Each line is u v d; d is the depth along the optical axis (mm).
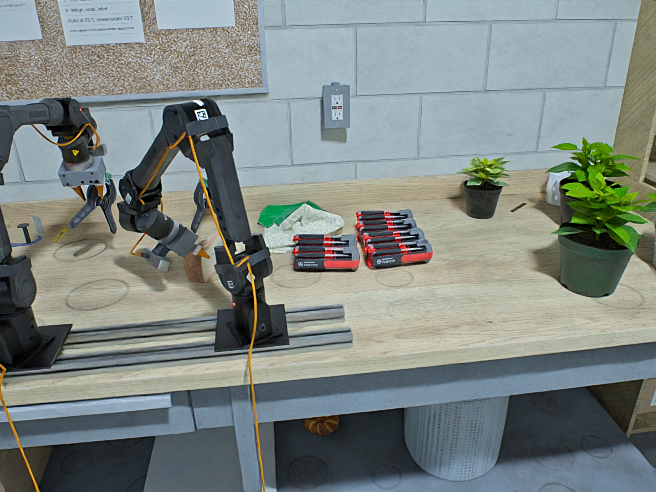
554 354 1080
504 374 1086
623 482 1482
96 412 946
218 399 1022
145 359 941
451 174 1690
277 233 1443
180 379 942
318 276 1256
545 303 1121
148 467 1580
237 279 912
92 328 1021
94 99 1451
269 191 1629
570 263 1131
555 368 1098
